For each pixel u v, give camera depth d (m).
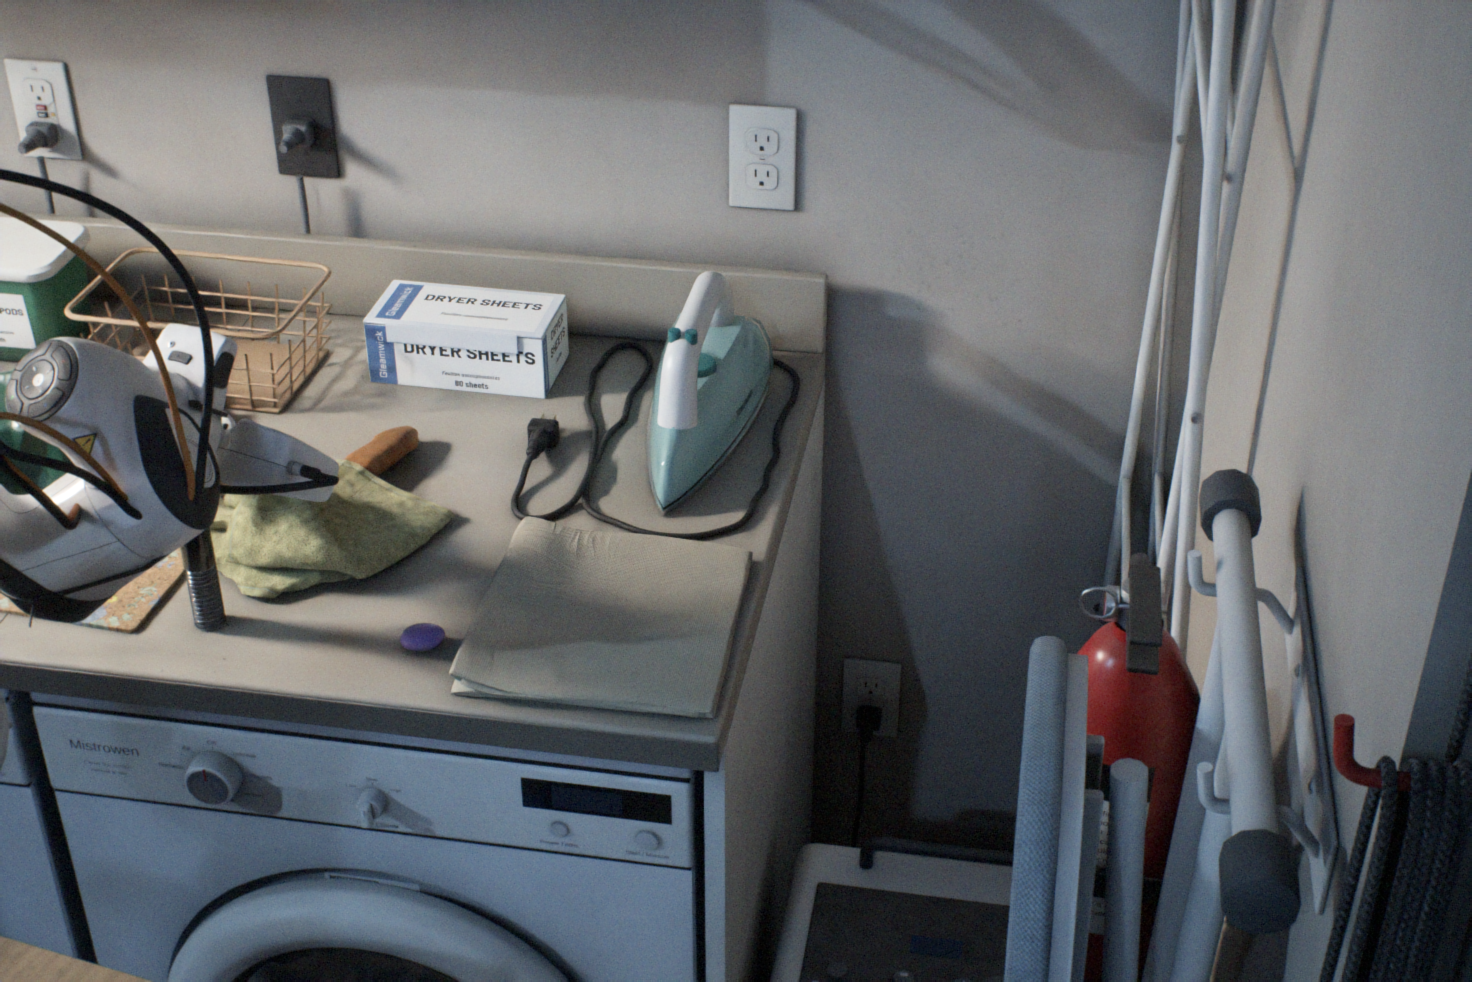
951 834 2.464
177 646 1.649
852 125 1.974
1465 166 0.808
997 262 2.027
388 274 2.117
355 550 1.716
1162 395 2.027
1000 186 1.981
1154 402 2.082
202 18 2.041
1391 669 0.862
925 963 1.861
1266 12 1.268
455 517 1.814
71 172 2.172
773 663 1.873
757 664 1.749
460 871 1.740
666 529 1.795
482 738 1.586
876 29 1.916
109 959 1.895
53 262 2.005
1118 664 1.389
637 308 2.084
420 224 2.127
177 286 2.175
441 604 1.698
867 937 1.890
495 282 2.098
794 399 1.984
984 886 1.953
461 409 1.982
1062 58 1.897
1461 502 0.758
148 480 1.432
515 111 2.034
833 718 2.397
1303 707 1.071
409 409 1.982
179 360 1.579
